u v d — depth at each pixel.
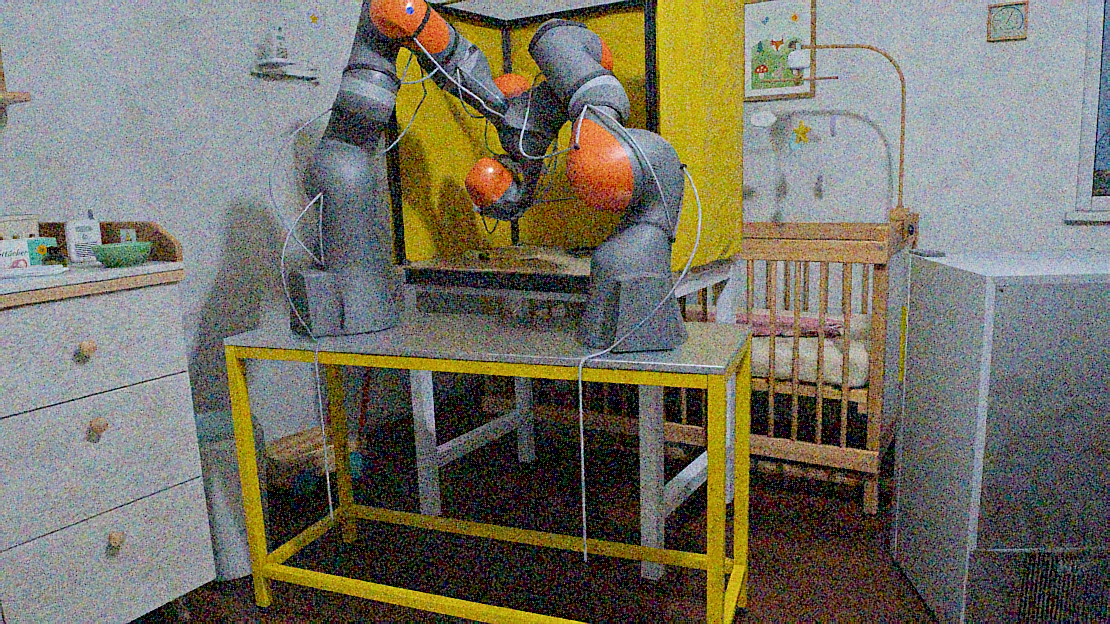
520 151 1.908
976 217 2.774
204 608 1.992
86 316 1.615
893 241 2.344
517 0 3.625
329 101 3.074
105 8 2.298
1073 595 1.638
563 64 1.725
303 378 3.055
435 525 2.169
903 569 2.014
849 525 2.328
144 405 1.739
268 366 2.908
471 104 1.986
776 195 3.146
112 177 2.356
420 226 2.395
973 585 1.650
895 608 1.878
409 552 2.268
